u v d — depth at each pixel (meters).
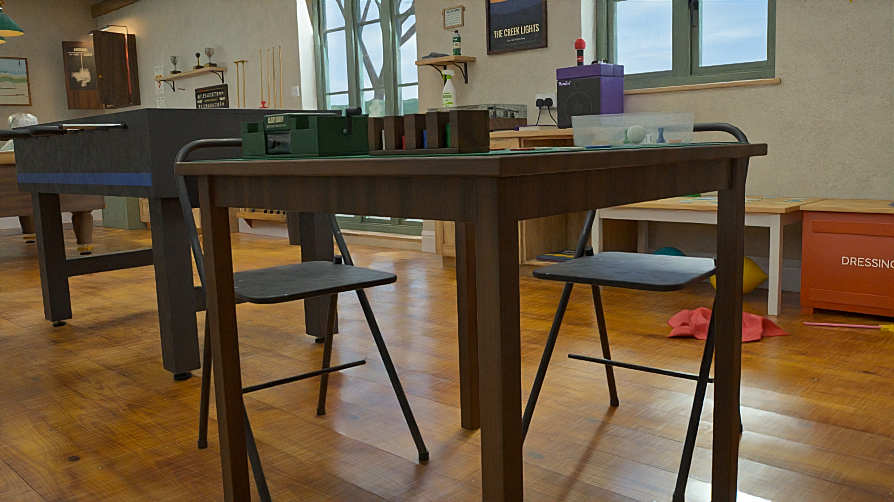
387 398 2.233
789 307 3.225
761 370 2.371
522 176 0.927
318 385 2.378
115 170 2.483
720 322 1.437
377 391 2.301
